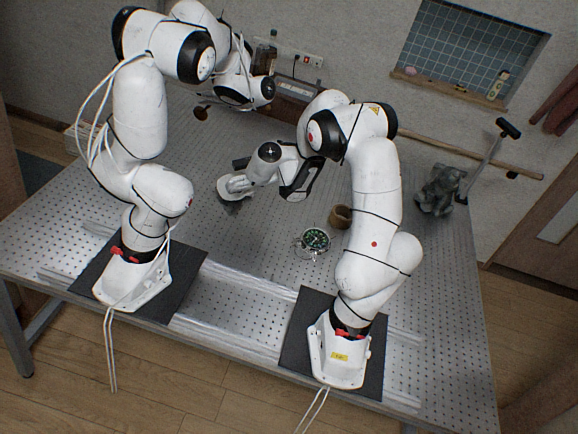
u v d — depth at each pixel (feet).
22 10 7.904
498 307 8.494
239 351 3.829
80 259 4.161
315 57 7.093
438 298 4.889
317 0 6.626
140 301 3.803
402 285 4.893
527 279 9.316
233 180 4.556
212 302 4.143
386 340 4.136
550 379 4.977
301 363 3.749
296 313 4.127
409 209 6.013
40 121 9.490
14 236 4.182
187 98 6.860
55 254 4.138
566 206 8.238
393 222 3.007
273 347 3.824
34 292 6.020
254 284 4.322
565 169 7.377
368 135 3.009
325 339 3.703
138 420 5.496
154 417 5.566
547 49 6.318
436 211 5.968
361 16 6.624
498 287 8.927
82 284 3.829
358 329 3.593
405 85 7.137
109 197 4.860
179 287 4.040
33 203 4.542
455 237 5.781
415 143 7.756
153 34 2.673
